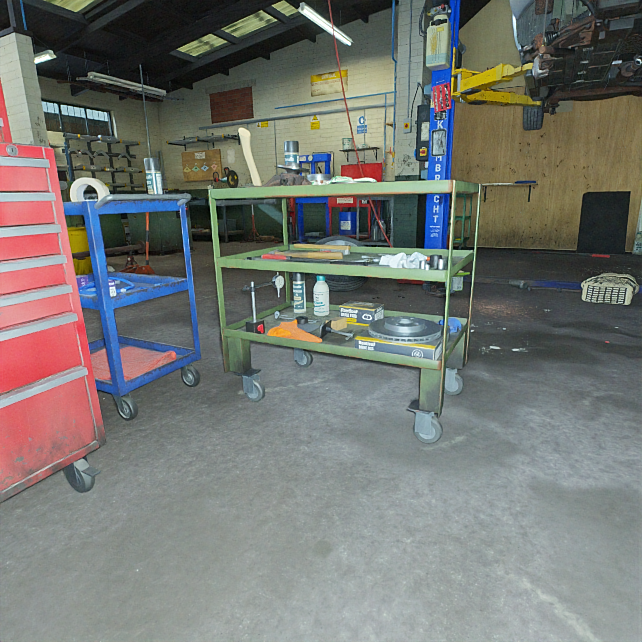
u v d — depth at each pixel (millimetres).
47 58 5691
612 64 3783
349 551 1032
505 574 955
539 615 857
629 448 1416
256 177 1665
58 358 1104
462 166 6961
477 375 2034
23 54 3926
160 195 1563
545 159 6395
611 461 1350
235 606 895
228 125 8799
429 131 4113
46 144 4215
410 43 5273
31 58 3992
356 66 7338
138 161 9308
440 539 1061
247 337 1674
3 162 914
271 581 954
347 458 1407
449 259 1238
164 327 2935
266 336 1628
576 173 6259
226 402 1819
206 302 3638
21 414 1035
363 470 1342
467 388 1898
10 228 943
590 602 880
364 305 1861
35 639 827
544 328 2724
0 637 831
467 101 4124
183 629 847
